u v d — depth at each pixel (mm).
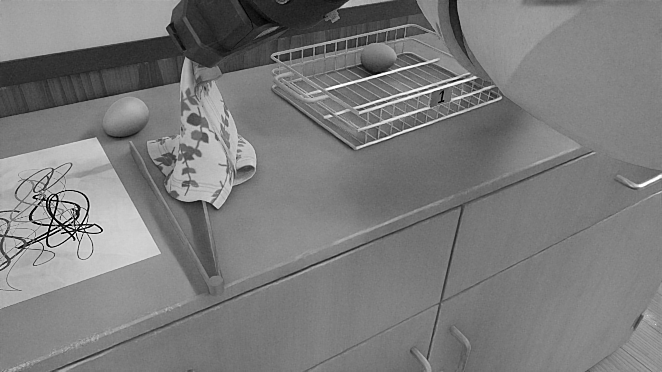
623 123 131
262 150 634
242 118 696
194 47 419
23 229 502
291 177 590
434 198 569
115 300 436
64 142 631
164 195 554
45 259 471
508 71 130
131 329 421
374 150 644
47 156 605
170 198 551
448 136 679
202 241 499
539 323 926
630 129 133
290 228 519
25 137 637
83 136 644
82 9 666
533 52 115
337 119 704
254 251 490
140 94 741
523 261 760
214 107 547
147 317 425
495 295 766
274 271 478
